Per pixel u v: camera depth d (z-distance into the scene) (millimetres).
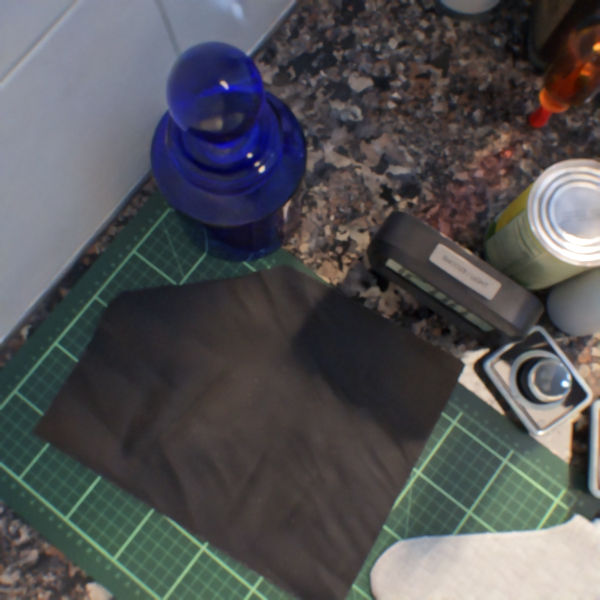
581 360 485
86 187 448
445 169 513
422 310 492
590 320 429
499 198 508
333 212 506
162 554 458
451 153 515
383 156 515
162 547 458
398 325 485
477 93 525
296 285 492
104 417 474
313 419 473
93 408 475
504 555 452
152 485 465
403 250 417
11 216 393
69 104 369
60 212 440
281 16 541
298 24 536
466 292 412
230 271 495
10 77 314
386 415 474
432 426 473
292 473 467
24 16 296
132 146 467
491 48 532
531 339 469
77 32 334
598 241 399
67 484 466
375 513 461
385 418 474
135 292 482
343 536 459
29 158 370
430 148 516
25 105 337
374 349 483
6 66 307
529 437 472
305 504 462
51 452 471
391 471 467
